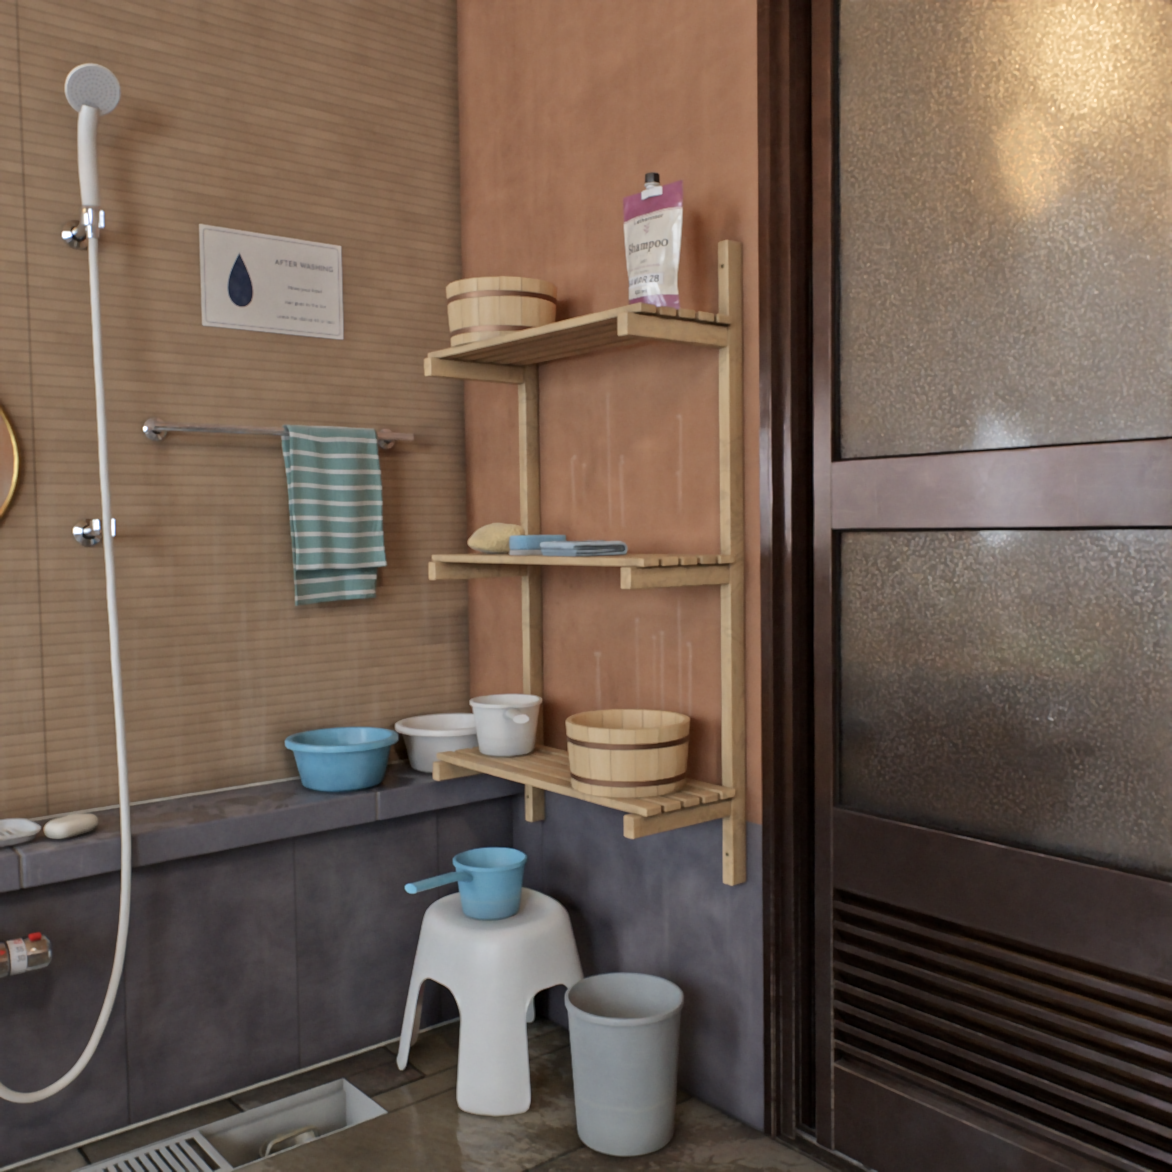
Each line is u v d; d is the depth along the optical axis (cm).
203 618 210.2
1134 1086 143.3
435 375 209.3
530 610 224.4
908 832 164.9
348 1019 214.7
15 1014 178.2
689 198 190.0
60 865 176.5
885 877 168.3
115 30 197.4
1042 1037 150.5
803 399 180.7
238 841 194.3
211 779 212.1
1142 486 137.1
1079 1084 148.5
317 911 210.0
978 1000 158.9
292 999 207.4
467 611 246.4
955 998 162.7
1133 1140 141.7
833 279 171.7
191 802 204.4
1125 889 140.8
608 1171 175.5
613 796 177.8
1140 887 139.4
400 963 221.3
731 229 183.1
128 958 188.8
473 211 238.5
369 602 231.5
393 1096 199.5
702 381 189.5
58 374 193.3
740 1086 189.8
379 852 217.7
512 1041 194.3
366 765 210.6
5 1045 177.5
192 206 206.6
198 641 209.8
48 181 191.4
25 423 190.3
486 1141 184.5
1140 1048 140.5
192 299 207.1
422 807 217.0
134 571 202.2
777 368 178.6
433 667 241.5
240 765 215.5
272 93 215.4
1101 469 140.8
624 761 176.7
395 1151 182.1
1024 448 149.3
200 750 210.6
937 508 158.9
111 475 199.2
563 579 220.5
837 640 174.2
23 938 166.8
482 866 213.7
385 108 230.4
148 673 204.3
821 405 173.5
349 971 214.5
